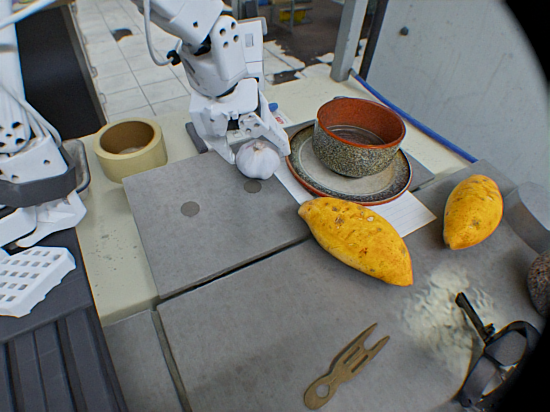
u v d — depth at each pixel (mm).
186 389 213
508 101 421
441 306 244
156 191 347
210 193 342
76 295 215
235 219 316
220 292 263
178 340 237
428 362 215
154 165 424
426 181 349
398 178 330
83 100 1646
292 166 344
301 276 271
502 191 331
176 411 203
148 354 230
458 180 345
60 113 1637
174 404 206
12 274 209
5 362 188
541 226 261
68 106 1631
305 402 202
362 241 243
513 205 293
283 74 2543
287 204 328
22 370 184
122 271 335
